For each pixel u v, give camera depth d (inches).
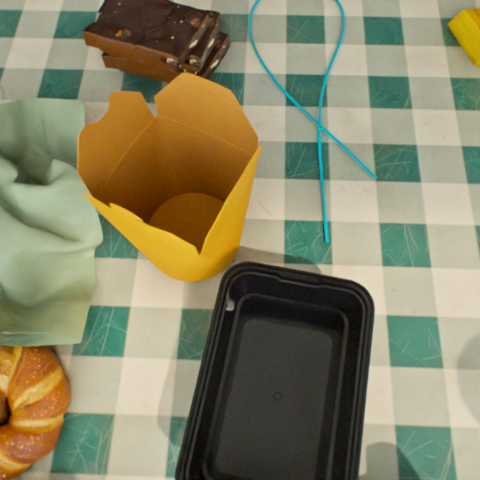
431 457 14.96
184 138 15.87
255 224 18.27
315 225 18.23
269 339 16.43
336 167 19.25
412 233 18.05
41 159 19.37
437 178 19.00
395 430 15.29
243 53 21.73
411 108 20.40
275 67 21.38
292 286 14.76
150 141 15.70
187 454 12.73
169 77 20.77
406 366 16.09
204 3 23.03
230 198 12.15
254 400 15.64
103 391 15.85
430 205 18.52
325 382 15.84
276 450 15.03
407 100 20.57
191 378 16.00
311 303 15.47
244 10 22.81
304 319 16.37
